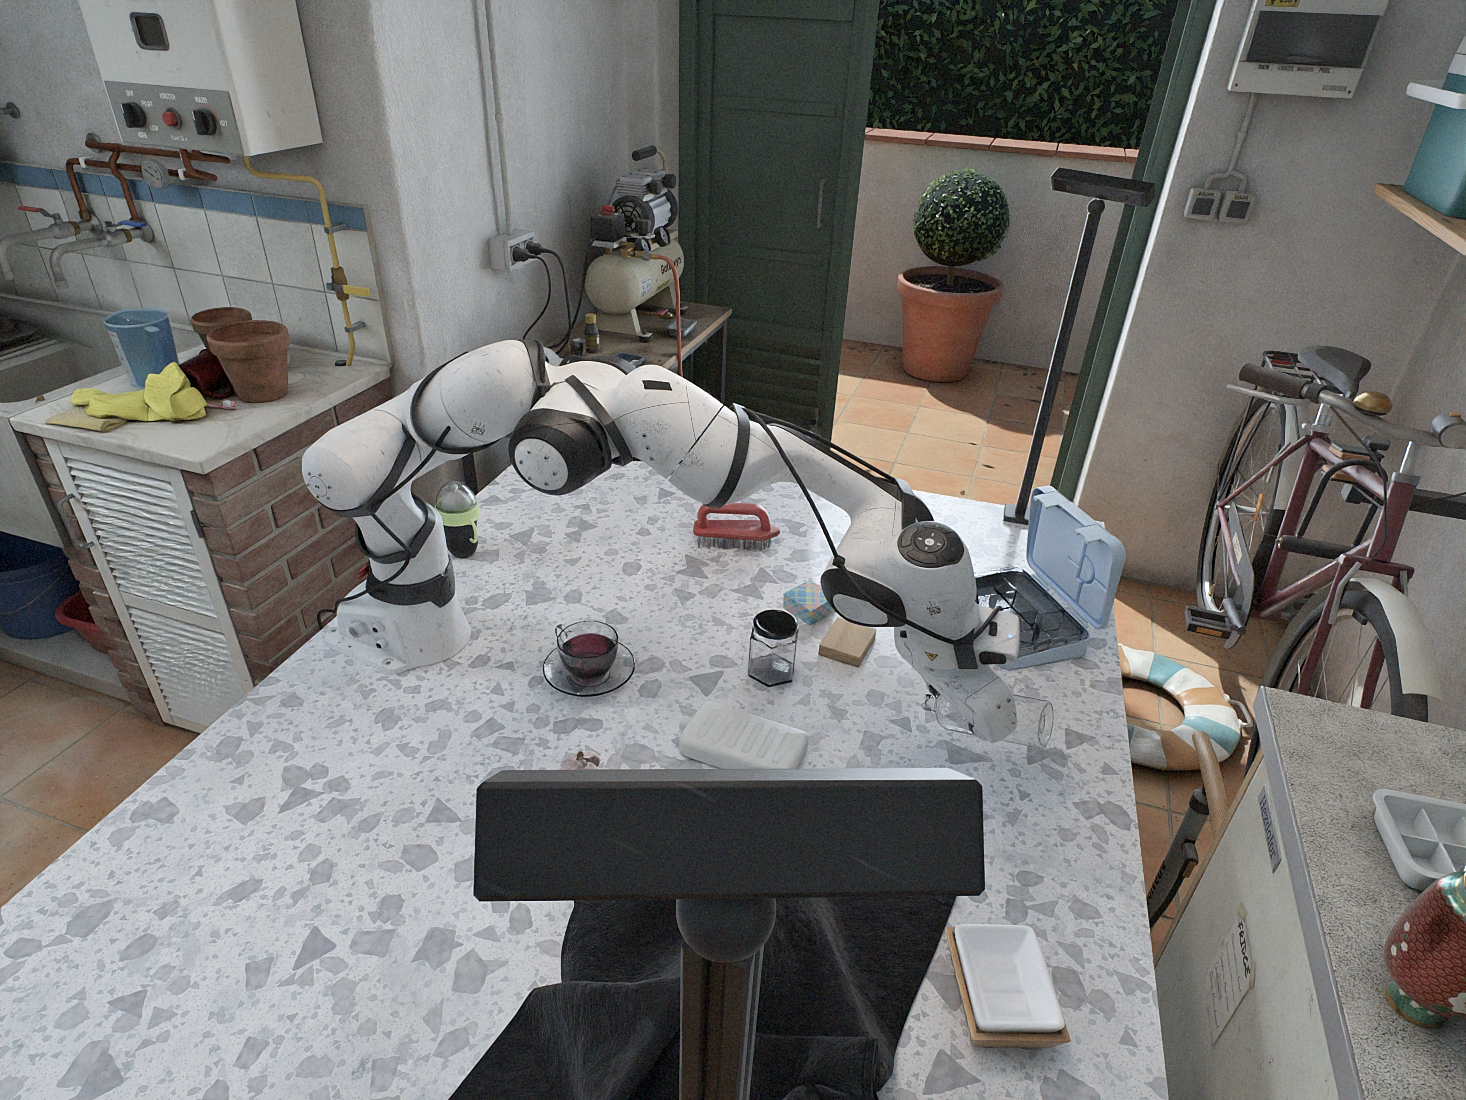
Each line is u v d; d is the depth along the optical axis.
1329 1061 0.818
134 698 2.267
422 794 1.138
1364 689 1.578
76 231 2.152
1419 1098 0.713
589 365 1.081
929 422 4.039
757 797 0.215
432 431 1.098
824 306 3.102
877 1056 0.816
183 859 1.043
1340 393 1.916
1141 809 2.140
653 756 1.208
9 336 2.268
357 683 1.311
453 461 2.295
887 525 1.053
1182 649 2.679
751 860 0.213
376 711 1.263
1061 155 4.137
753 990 0.265
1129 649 2.597
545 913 0.999
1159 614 2.829
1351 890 0.880
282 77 1.749
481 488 2.448
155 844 1.059
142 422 1.796
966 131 5.047
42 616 2.407
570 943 0.914
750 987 0.249
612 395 1.012
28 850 1.932
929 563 0.953
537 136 2.341
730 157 2.952
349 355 2.072
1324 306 2.409
